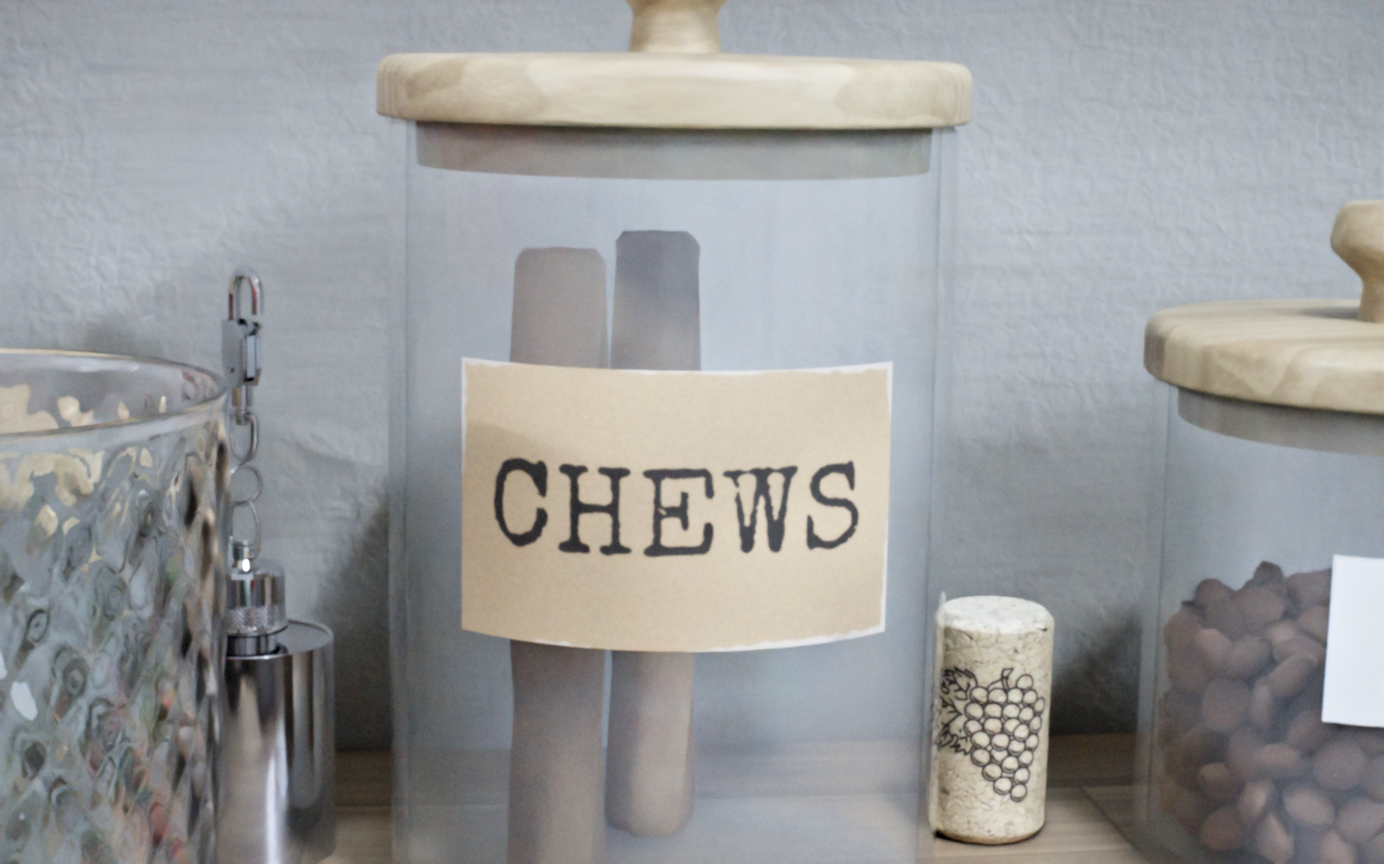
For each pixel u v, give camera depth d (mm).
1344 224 430
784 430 372
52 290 494
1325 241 526
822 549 378
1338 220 433
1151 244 521
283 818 434
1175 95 516
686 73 359
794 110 363
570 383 370
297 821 436
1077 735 531
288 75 493
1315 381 398
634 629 373
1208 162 520
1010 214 516
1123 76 514
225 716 429
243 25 490
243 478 505
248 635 435
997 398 522
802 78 363
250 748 430
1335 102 521
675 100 359
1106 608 533
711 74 359
